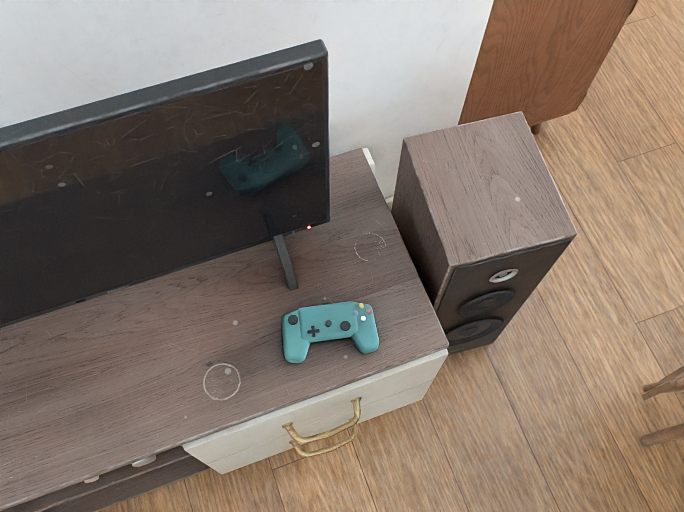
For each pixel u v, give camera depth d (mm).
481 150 1135
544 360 1627
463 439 1548
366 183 1221
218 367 1079
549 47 1445
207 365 1080
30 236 856
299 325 1081
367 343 1070
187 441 1040
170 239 991
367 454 1531
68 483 1006
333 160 1239
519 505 1492
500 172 1118
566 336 1652
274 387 1068
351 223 1187
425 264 1204
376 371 1083
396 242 1174
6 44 892
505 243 1066
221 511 1477
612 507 1494
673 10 2083
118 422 1042
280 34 1059
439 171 1117
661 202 1808
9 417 1042
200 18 971
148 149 785
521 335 1651
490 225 1078
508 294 1266
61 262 939
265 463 1520
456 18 1180
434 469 1520
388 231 1182
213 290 1132
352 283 1141
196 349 1091
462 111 1553
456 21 1188
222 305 1122
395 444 1541
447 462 1527
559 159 1858
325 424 1301
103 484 1213
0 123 1014
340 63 1176
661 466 1531
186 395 1060
